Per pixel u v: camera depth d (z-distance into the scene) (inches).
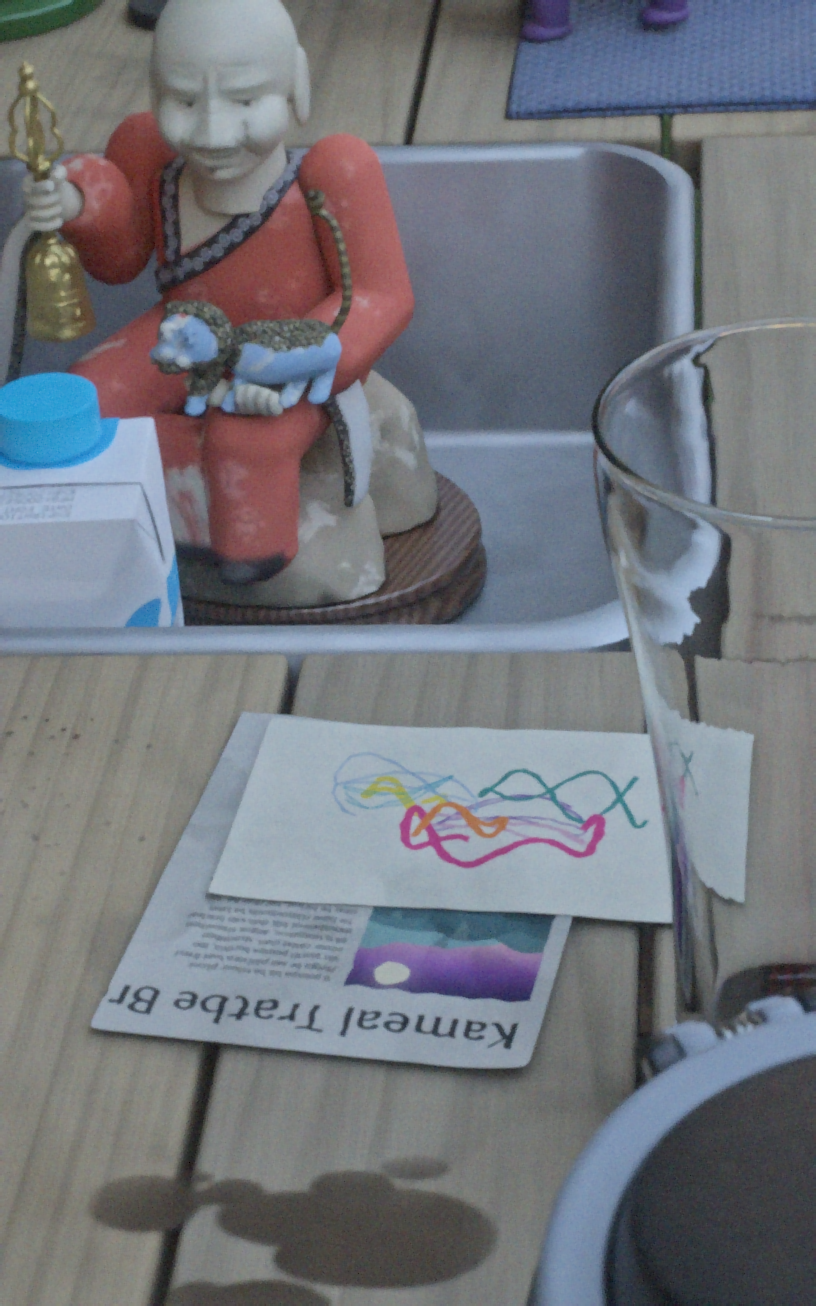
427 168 40.41
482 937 25.33
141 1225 22.62
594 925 25.49
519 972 24.89
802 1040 9.73
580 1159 9.36
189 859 26.58
